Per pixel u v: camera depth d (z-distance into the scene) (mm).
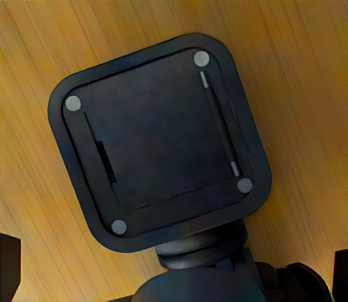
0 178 148
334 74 143
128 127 106
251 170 107
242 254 123
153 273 158
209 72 104
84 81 105
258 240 156
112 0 135
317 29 139
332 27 139
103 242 108
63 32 137
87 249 155
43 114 143
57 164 147
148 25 137
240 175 107
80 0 135
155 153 107
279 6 137
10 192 149
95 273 157
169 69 105
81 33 137
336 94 144
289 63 141
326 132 147
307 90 144
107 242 108
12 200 150
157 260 157
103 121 106
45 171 148
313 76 142
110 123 106
